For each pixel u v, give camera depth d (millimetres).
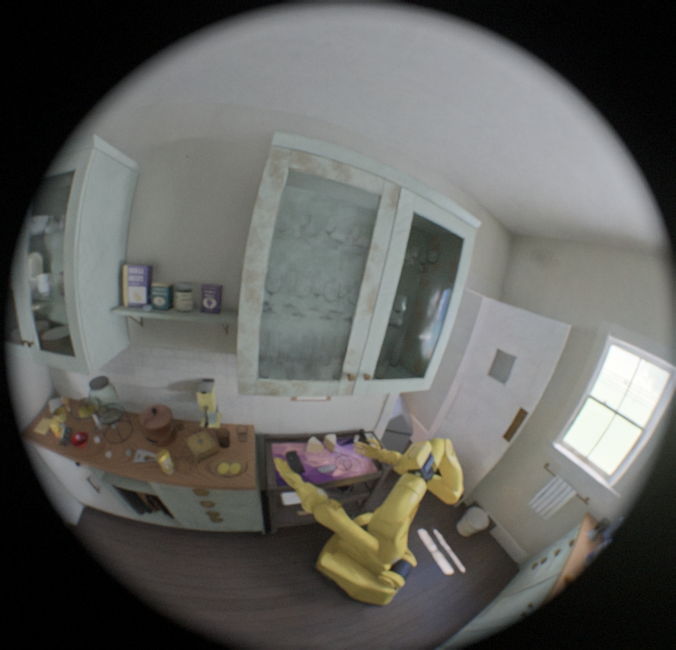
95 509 493
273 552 928
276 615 463
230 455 900
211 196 699
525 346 1234
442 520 1346
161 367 859
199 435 863
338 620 491
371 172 581
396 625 444
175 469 679
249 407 1127
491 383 1493
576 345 931
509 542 902
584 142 222
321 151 501
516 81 186
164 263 722
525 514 925
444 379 2210
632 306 512
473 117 442
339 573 689
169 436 783
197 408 1010
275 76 387
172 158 542
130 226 581
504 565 740
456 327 2122
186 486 644
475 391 1638
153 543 591
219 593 490
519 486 1094
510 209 1044
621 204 303
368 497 1199
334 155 519
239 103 528
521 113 301
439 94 390
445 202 695
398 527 412
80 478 407
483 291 1453
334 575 698
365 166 563
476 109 393
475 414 1594
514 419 1219
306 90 483
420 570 875
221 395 1040
